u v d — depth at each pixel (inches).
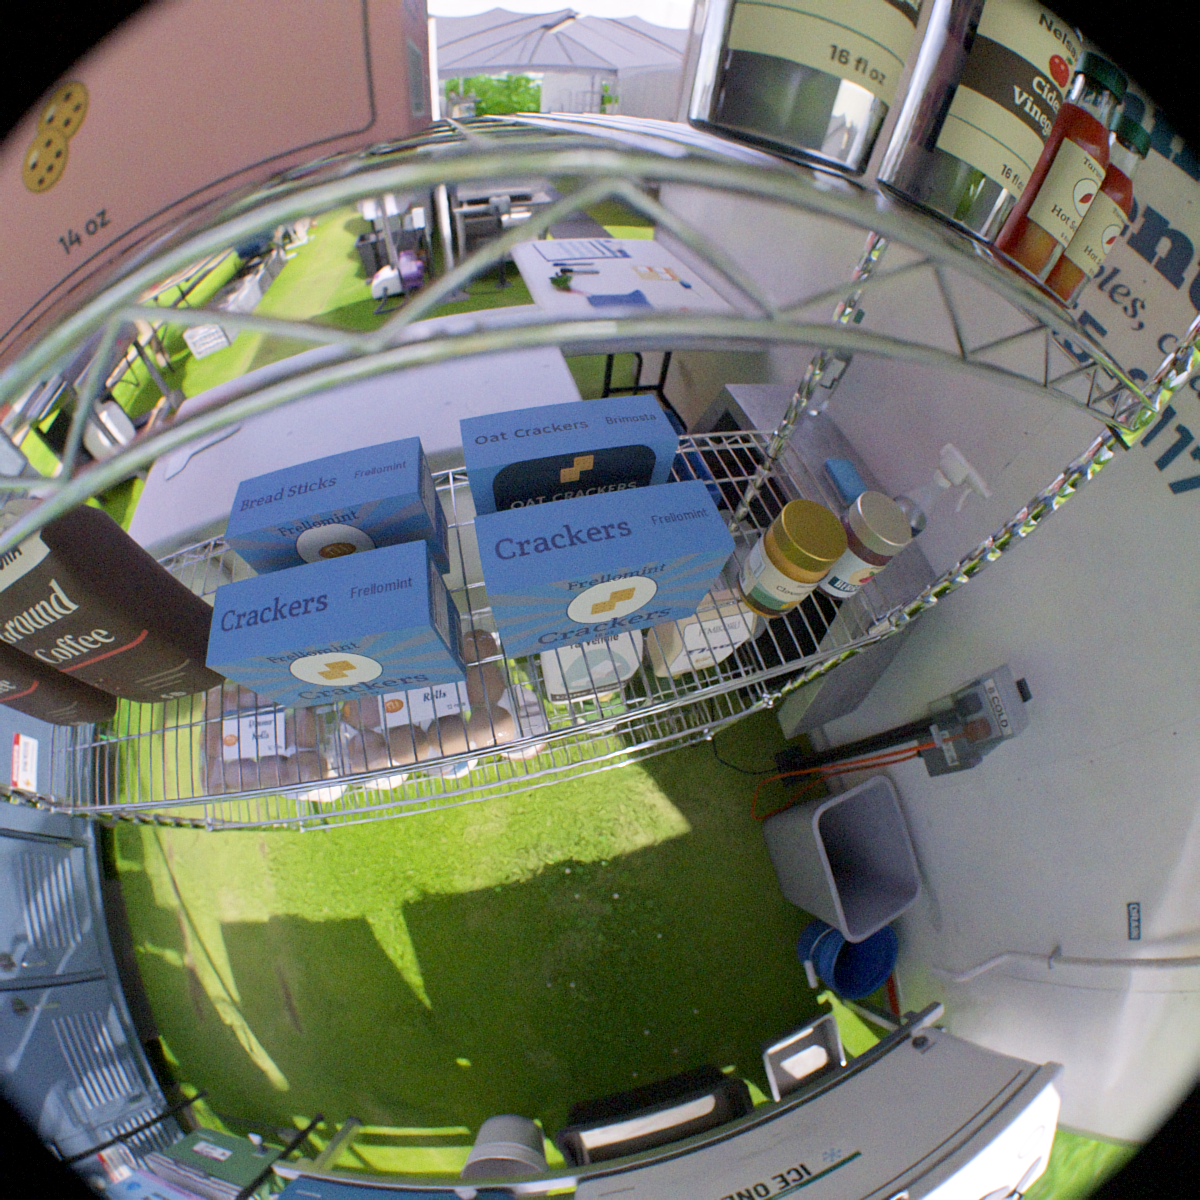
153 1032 21.39
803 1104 20.22
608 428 14.35
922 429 26.43
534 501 15.42
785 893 42.03
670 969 39.03
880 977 31.42
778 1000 37.07
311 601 10.75
